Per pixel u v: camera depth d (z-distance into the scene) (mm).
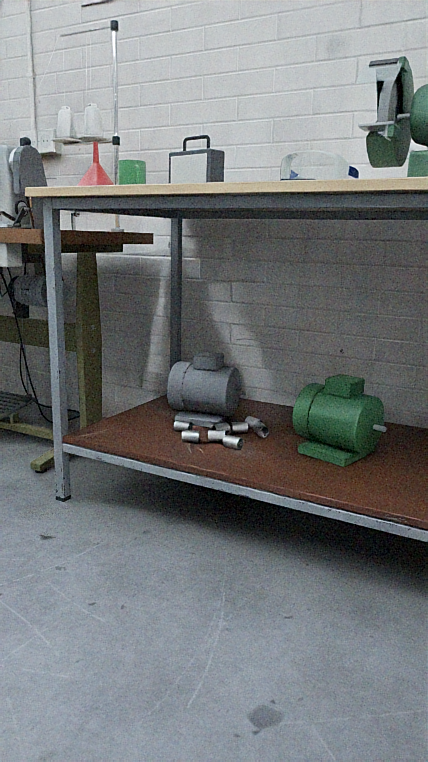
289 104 1815
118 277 2261
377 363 1846
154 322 2223
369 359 1855
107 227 2238
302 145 1821
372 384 1867
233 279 2027
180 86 1977
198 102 1958
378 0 1639
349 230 1804
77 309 1928
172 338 2091
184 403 1735
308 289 1905
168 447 1538
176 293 2045
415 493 1292
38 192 1430
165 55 1981
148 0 1970
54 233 1478
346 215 1714
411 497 1271
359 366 1875
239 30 1843
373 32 1661
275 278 1952
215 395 1685
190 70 1949
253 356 2050
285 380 2010
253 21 1816
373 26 1658
